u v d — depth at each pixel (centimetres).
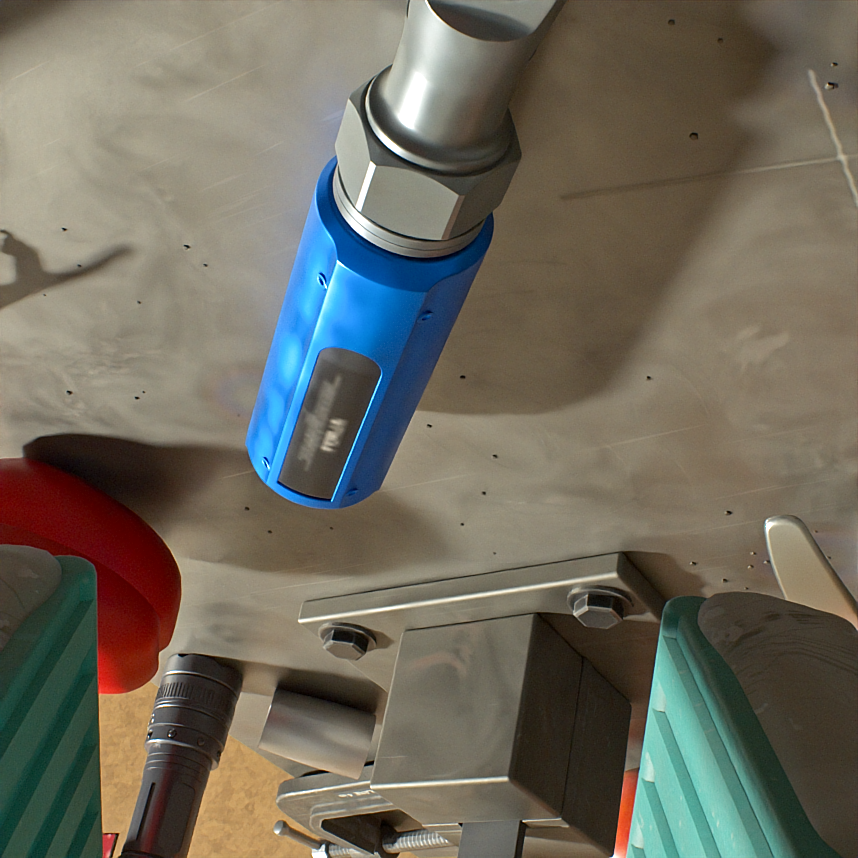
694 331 37.3
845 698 8.1
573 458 43.2
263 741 60.5
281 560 52.1
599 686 52.6
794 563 41.7
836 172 31.7
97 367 43.7
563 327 38.1
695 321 36.9
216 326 40.9
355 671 59.2
